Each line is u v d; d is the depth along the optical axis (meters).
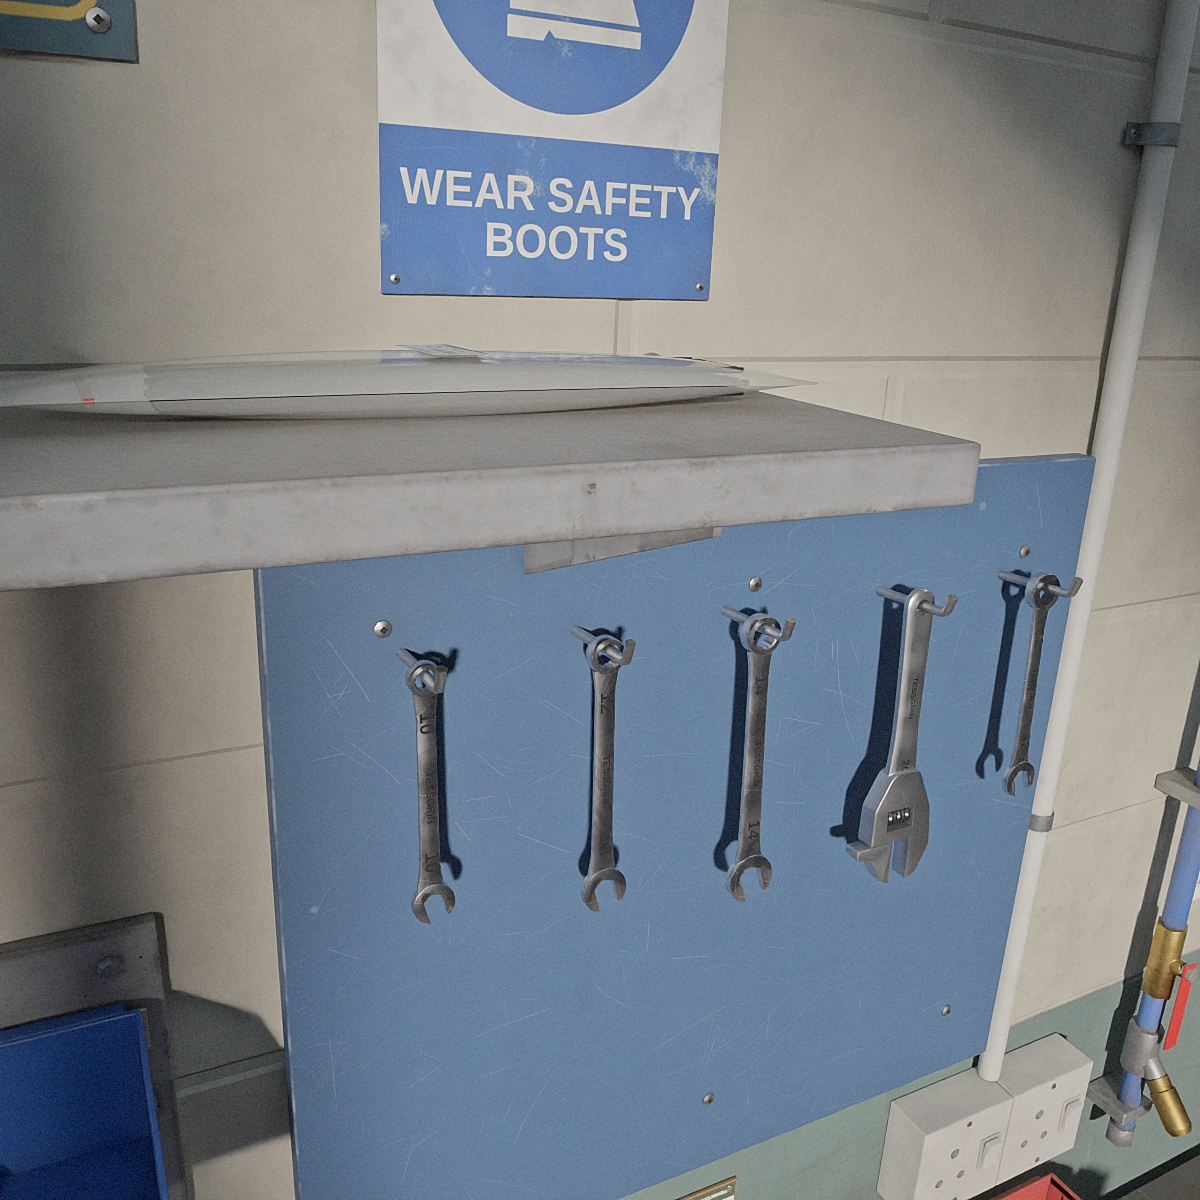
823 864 0.751
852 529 0.673
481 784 0.603
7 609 0.493
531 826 0.627
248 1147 0.639
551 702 0.608
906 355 0.691
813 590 0.673
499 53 0.516
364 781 0.569
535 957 0.657
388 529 0.313
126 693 0.529
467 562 0.559
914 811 0.706
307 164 0.496
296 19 0.476
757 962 0.750
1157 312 0.788
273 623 0.521
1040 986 0.982
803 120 0.608
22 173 0.446
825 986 0.792
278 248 0.501
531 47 0.522
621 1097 0.728
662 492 0.353
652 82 0.556
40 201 0.452
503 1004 0.657
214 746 0.557
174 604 0.527
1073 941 0.985
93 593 0.508
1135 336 0.752
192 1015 0.596
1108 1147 1.138
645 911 0.687
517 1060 0.675
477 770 0.599
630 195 0.569
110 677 0.523
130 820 0.548
